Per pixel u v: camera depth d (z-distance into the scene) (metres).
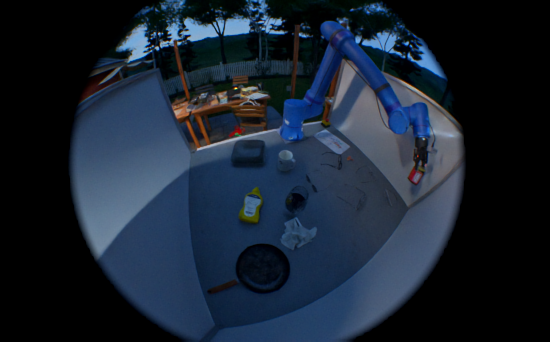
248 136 1.023
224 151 0.898
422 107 0.255
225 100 1.670
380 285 0.163
